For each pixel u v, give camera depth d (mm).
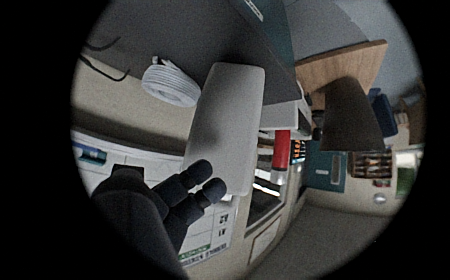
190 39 129
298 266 503
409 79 564
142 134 264
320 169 2097
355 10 394
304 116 417
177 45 139
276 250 793
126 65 183
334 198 1717
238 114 127
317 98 522
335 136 299
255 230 628
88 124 128
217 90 136
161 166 286
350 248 516
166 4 73
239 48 143
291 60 276
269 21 194
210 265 283
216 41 133
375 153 1435
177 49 148
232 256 405
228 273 329
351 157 1821
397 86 777
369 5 304
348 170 1765
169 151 312
